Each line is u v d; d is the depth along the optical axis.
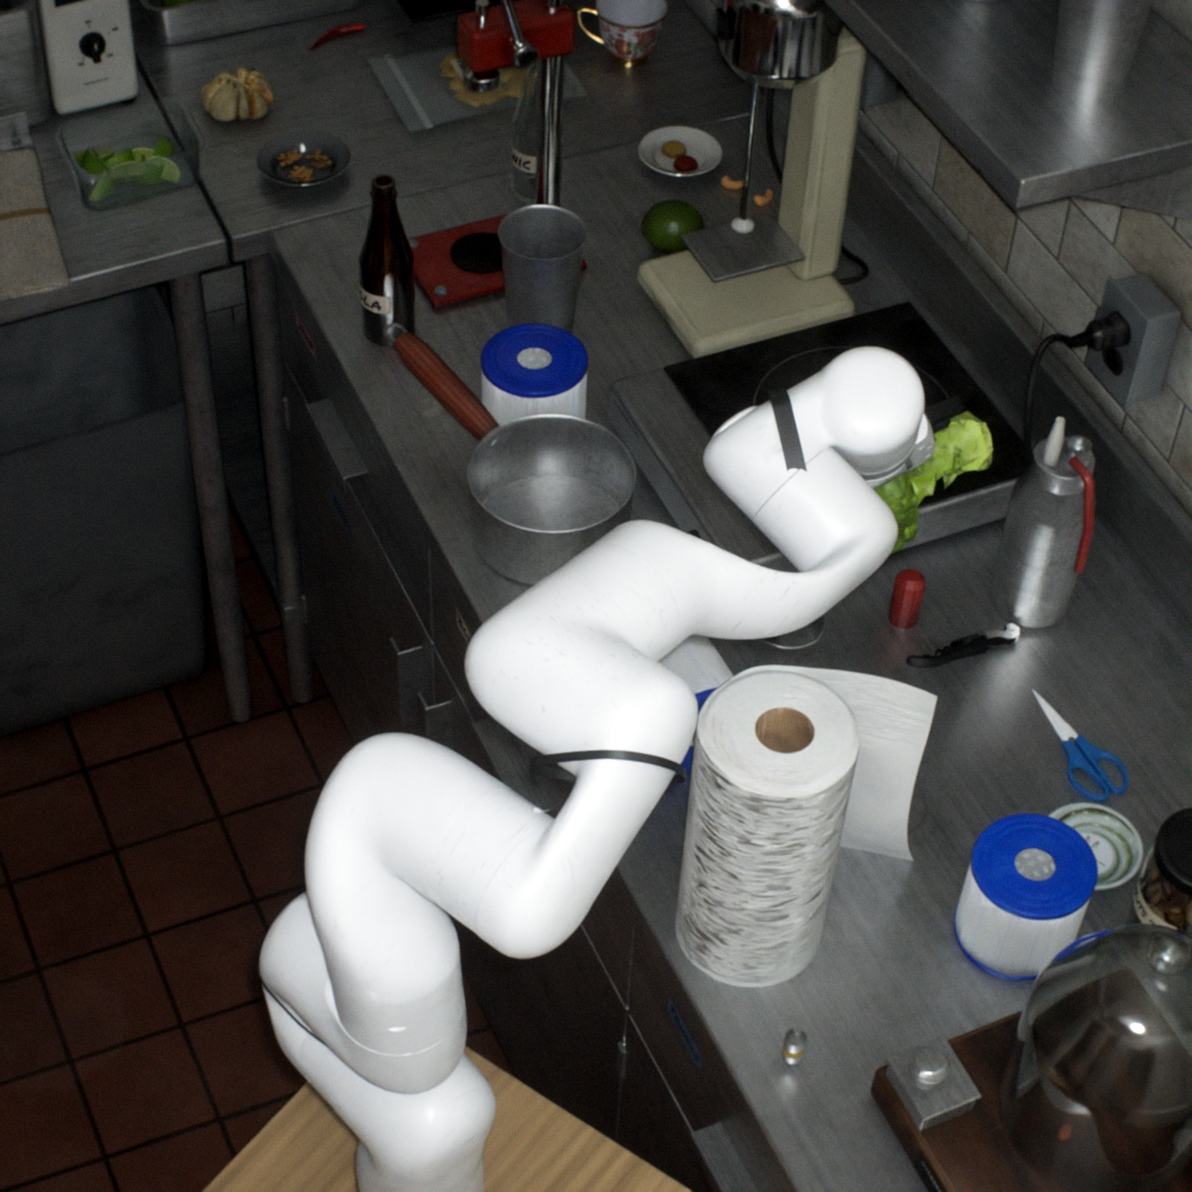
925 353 2.357
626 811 1.331
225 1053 2.858
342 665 2.924
